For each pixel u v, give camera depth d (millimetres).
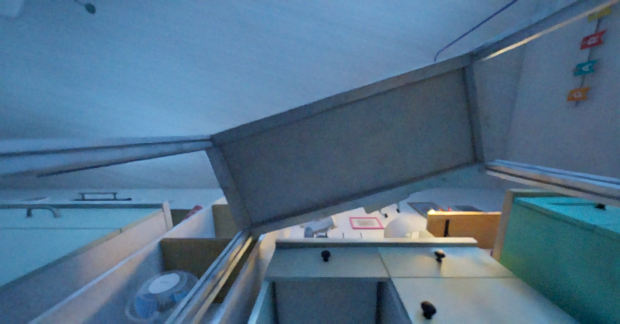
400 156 656
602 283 420
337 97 581
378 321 653
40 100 2322
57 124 2382
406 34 2129
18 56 2220
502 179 2433
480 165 621
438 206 1845
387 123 633
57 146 256
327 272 584
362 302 608
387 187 669
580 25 1697
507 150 2366
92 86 2282
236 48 2178
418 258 646
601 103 1572
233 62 2209
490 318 438
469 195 2208
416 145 647
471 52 549
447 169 664
